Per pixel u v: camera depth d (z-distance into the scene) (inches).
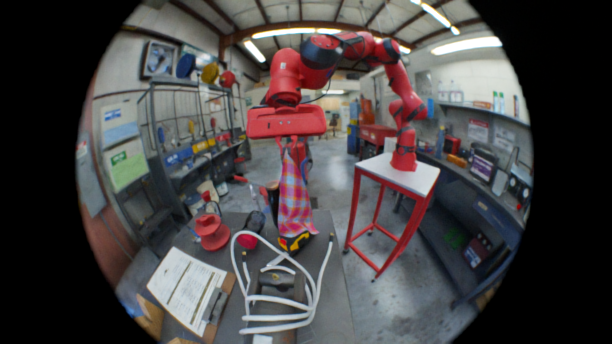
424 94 49.47
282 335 2.73
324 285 8.67
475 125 20.58
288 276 7.06
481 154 13.16
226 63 136.10
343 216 63.03
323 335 4.04
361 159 126.50
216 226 12.69
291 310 4.57
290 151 12.51
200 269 8.71
